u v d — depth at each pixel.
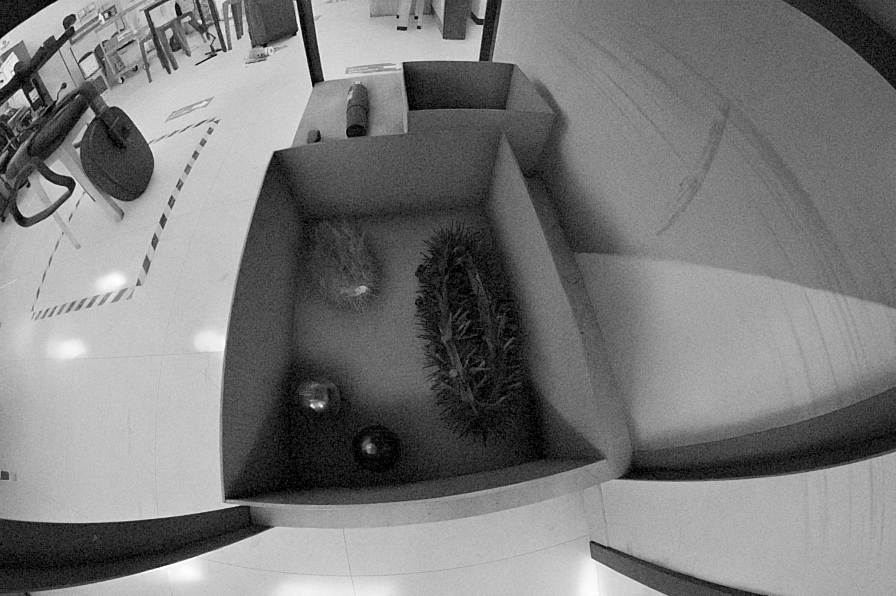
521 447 0.388
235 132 1.054
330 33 1.665
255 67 1.402
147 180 0.872
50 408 0.458
